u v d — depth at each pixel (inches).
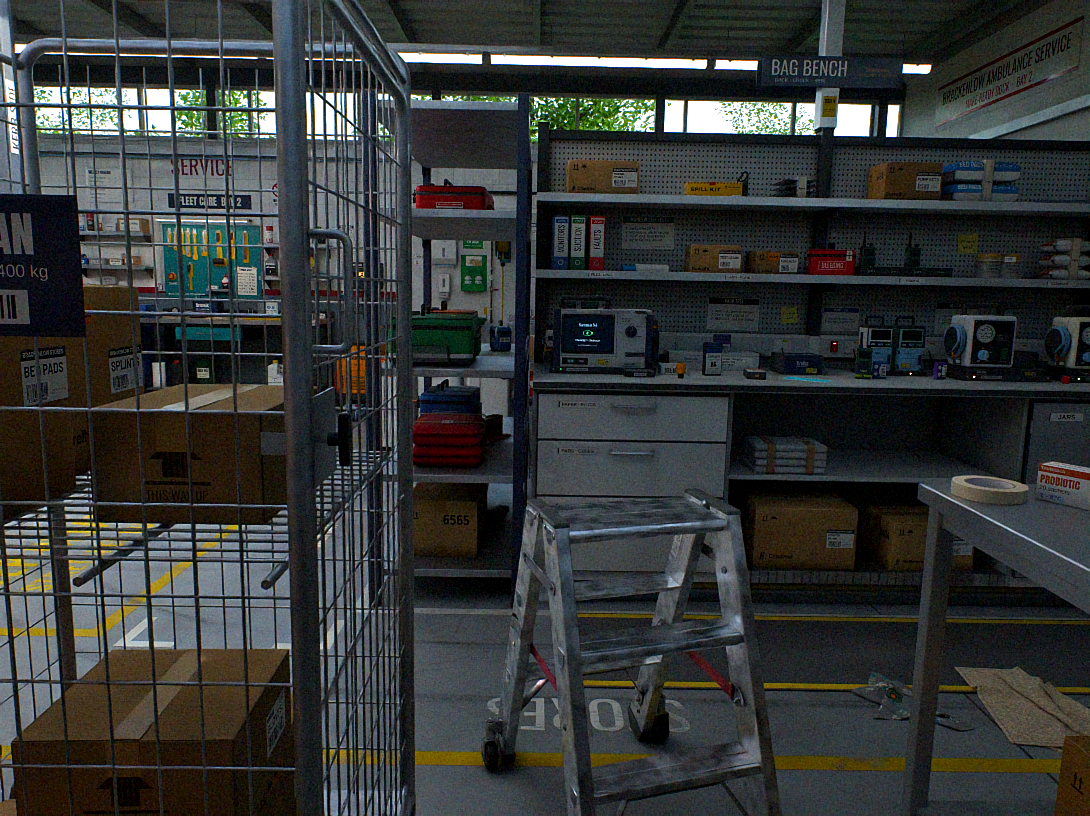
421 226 131.38
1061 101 211.68
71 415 45.30
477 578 132.67
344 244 31.81
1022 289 142.83
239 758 43.66
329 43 242.73
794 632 113.47
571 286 142.11
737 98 303.35
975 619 119.29
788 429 144.14
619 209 140.15
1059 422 118.21
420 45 243.02
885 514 126.41
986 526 50.79
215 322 285.34
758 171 139.36
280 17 29.18
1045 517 50.95
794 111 304.31
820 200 129.98
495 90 301.46
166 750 42.52
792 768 81.24
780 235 141.05
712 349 125.17
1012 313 143.43
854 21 252.90
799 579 122.41
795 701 94.66
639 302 142.63
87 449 49.74
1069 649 109.70
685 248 141.26
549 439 118.50
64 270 30.70
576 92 301.80
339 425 33.56
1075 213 134.95
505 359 134.30
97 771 42.51
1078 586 42.12
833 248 134.54
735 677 65.85
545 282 140.37
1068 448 118.82
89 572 33.53
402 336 56.23
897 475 124.47
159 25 269.95
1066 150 139.19
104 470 39.10
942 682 99.62
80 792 42.64
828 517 121.83
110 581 128.21
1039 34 221.57
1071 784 54.60
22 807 42.65
